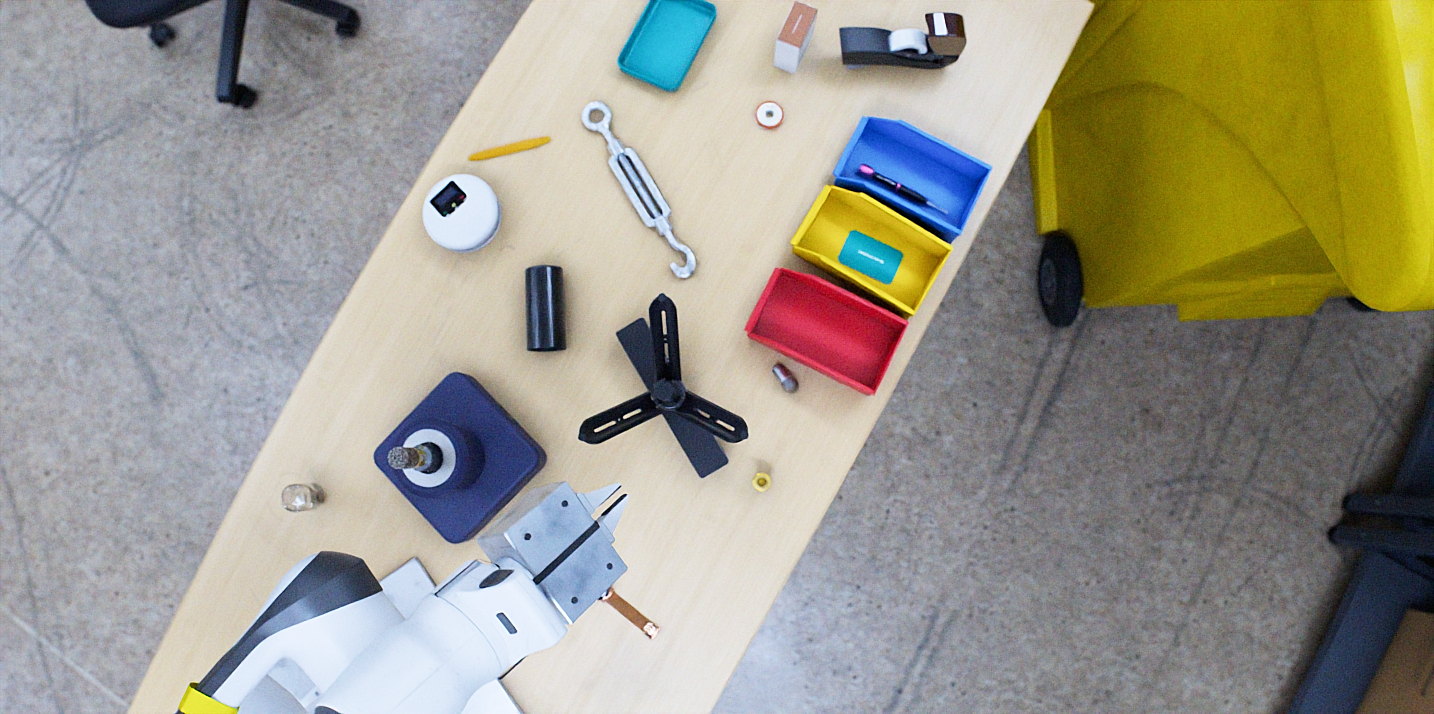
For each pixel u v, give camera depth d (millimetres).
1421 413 2161
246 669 726
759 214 1424
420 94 2229
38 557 2085
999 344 2171
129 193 2195
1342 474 2142
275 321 2161
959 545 2117
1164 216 1570
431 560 1359
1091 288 1935
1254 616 2101
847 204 1422
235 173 2203
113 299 2163
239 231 2186
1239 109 1259
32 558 2084
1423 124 892
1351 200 995
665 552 1365
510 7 2257
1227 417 2156
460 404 1327
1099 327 2178
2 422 2123
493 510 1315
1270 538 2123
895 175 1429
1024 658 2088
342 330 1398
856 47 1372
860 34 1375
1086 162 1917
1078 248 1998
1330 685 1916
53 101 2224
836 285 1412
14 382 2136
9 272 2169
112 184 2198
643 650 1348
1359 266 988
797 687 2077
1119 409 2156
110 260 2175
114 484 2110
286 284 2172
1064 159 2047
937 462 2139
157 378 2142
